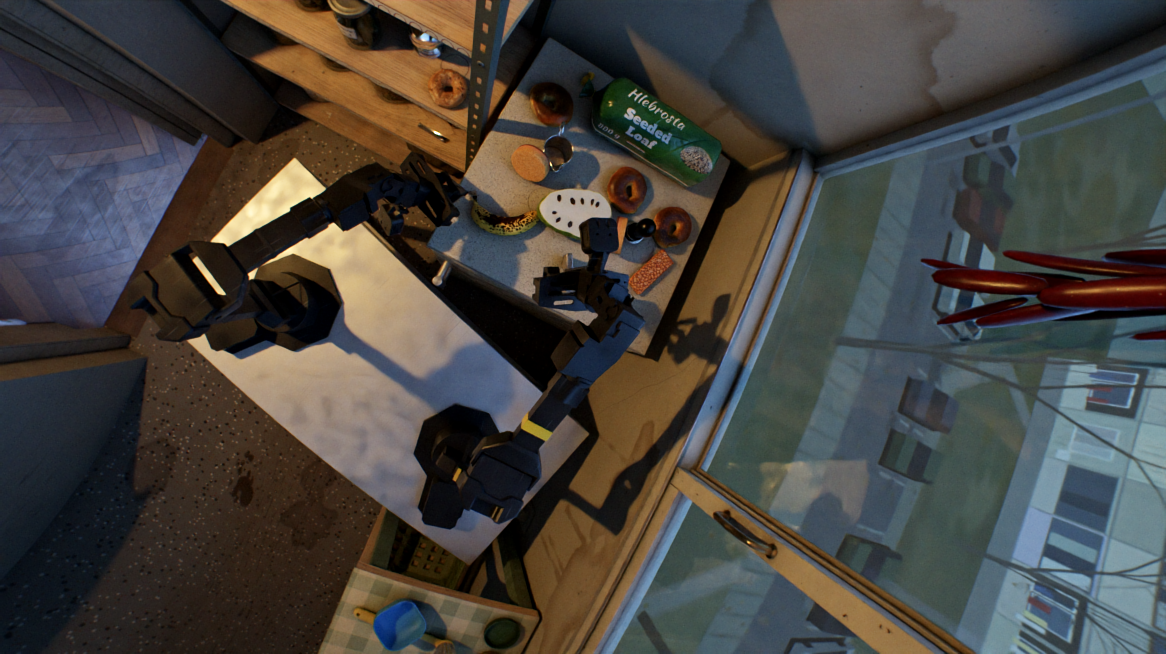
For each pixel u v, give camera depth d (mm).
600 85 906
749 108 849
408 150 1449
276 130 1383
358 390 894
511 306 1705
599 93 824
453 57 848
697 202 995
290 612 1448
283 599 1439
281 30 731
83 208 1189
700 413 813
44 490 1118
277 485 1433
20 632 1203
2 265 1140
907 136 657
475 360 975
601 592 787
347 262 876
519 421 1014
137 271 1240
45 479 1101
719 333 854
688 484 740
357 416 894
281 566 1437
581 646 748
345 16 666
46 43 815
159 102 965
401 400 925
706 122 968
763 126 882
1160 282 230
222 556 1364
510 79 890
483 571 1424
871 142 741
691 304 1012
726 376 829
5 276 1143
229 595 1372
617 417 1084
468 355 970
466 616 847
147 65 826
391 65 808
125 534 1259
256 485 1406
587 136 902
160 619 1301
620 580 768
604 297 529
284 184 822
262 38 974
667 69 852
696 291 1019
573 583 879
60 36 749
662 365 1002
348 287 879
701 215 1000
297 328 794
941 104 583
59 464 1113
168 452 1298
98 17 719
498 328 1692
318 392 865
